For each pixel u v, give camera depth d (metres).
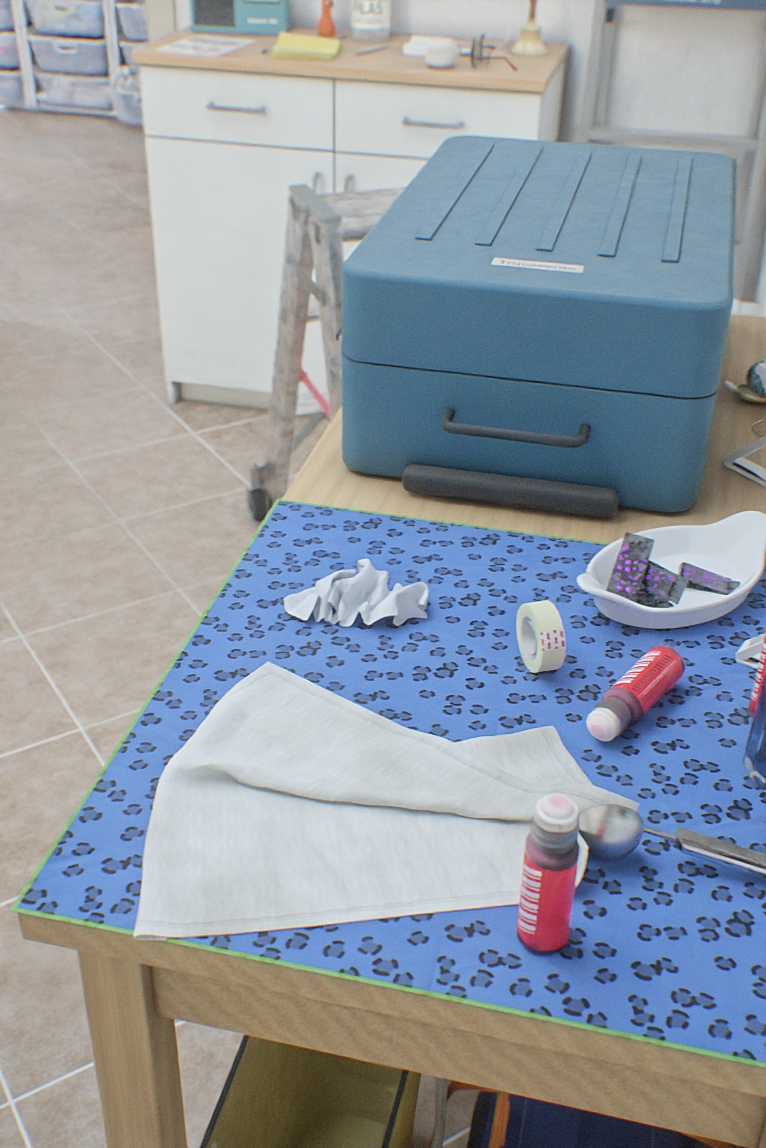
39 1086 1.575
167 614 2.452
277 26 2.972
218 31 2.996
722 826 0.864
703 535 1.154
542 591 1.108
